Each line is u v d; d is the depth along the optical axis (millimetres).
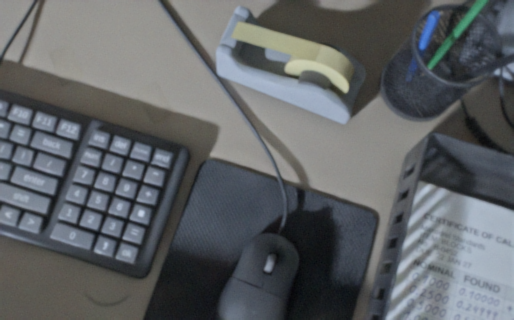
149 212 437
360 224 462
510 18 462
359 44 517
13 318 428
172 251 447
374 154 485
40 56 496
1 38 499
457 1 536
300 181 474
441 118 498
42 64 494
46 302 433
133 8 515
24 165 448
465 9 423
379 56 514
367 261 456
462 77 425
